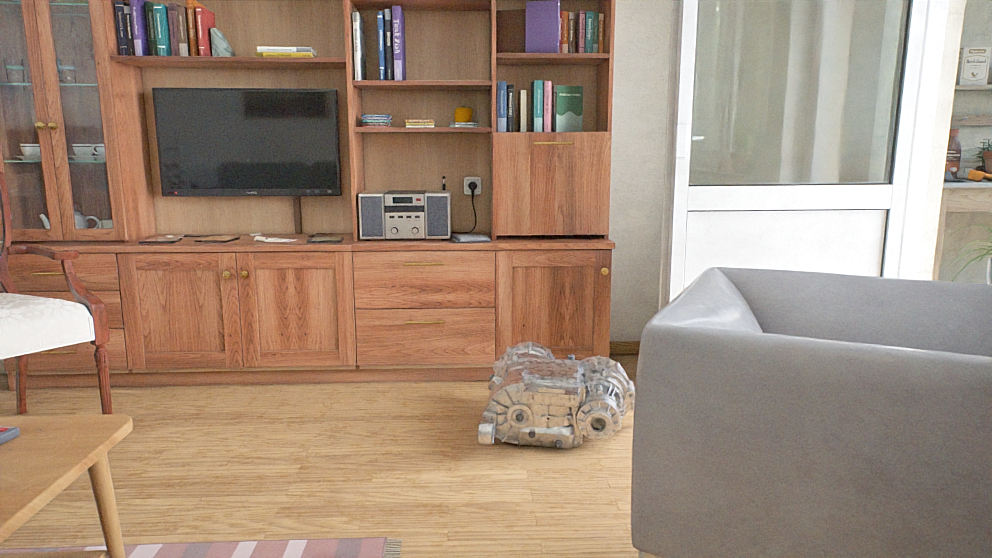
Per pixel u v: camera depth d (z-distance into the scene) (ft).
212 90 10.404
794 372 3.831
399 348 10.261
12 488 4.023
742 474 4.028
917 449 3.638
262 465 7.818
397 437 8.538
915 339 5.192
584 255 10.112
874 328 5.270
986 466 3.527
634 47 10.930
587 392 8.282
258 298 10.076
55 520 6.728
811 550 3.944
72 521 6.706
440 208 10.193
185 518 6.735
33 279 9.884
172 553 6.132
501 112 10.127
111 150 9.860
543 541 6.315
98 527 6.596
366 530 6.502
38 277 9.881
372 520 6.672
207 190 10.664
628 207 11.382
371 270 10.036
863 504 3.788
